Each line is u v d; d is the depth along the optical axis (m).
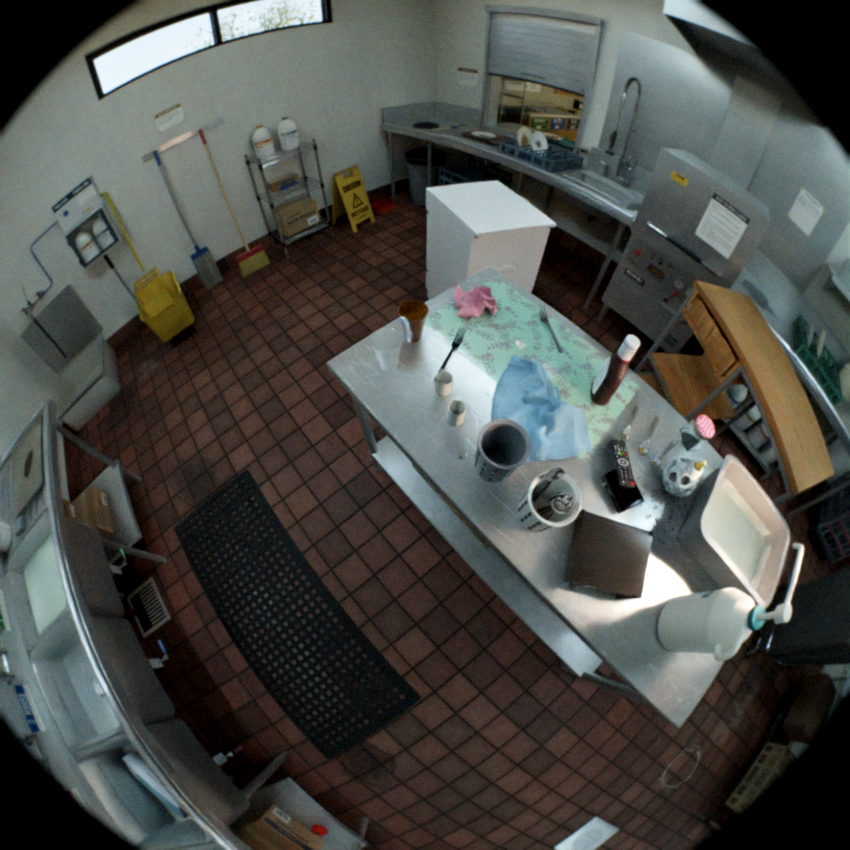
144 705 0.599
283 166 2.320
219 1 0.649
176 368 2.156
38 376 1.586
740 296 1.120
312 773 0.996
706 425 0.758
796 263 1.080
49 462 0.832
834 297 0.883
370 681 1.262
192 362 2.178
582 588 0.673
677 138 1.298
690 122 1.113
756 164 0.890
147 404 2.008
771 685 0.874
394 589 1.484
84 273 1.652
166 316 2.004
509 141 1.998
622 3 0.614
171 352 2.240
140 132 1.223
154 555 1.404
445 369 0.969
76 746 0.329
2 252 0.846
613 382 0.799
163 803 0.428
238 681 1.224
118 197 1.485
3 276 0.963
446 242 1.751
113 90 0.779
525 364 0.974
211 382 2.079
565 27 1.105
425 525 1.633
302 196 2.685
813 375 1.034
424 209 3.125
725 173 1.153
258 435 1.880
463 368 0.971
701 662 0.531
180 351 2.238
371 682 1.259
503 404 0.908
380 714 1.187
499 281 1.166
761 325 1.027
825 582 0.718
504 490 0.795
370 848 0.725
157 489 1.705
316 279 2.559
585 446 0.844
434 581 1.500
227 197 2.201
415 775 1.017
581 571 0.655
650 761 0.881
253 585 1.466
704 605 0.480
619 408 0.901
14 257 0.978
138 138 1.250
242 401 1.998
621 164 1.770
